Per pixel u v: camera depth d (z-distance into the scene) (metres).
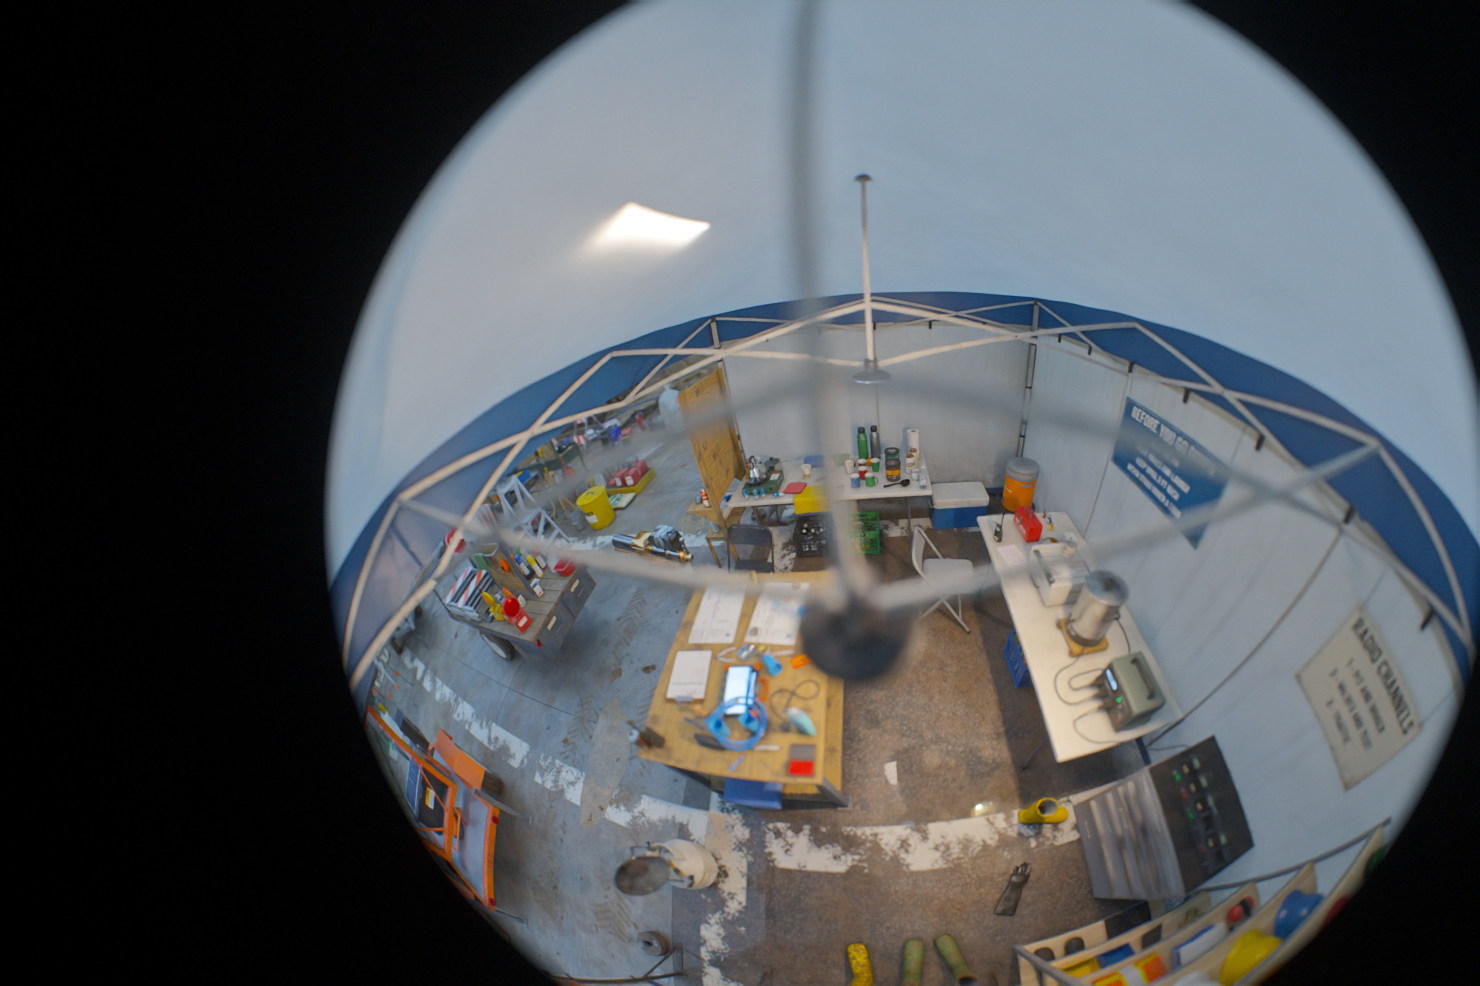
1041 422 0.352
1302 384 0.689
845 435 3.565
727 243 1.127
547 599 1.969
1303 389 0.690
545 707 1.732
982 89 0.323
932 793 1.716
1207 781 0.782
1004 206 0.963
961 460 3.837
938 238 1.752
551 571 2.233
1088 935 0.783
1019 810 1.581
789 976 0.660
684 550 3.051
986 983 0.657
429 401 0.255
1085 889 1.079
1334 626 0.572
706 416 0.302
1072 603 1.980
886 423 3.521
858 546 3.494
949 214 1.326
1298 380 0.704
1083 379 2.348
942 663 2.489
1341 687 0.468
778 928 0.939
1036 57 0.186
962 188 0.940
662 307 1.409
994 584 0.470
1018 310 2.916
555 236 0.316
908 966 0.760
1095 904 0.976
